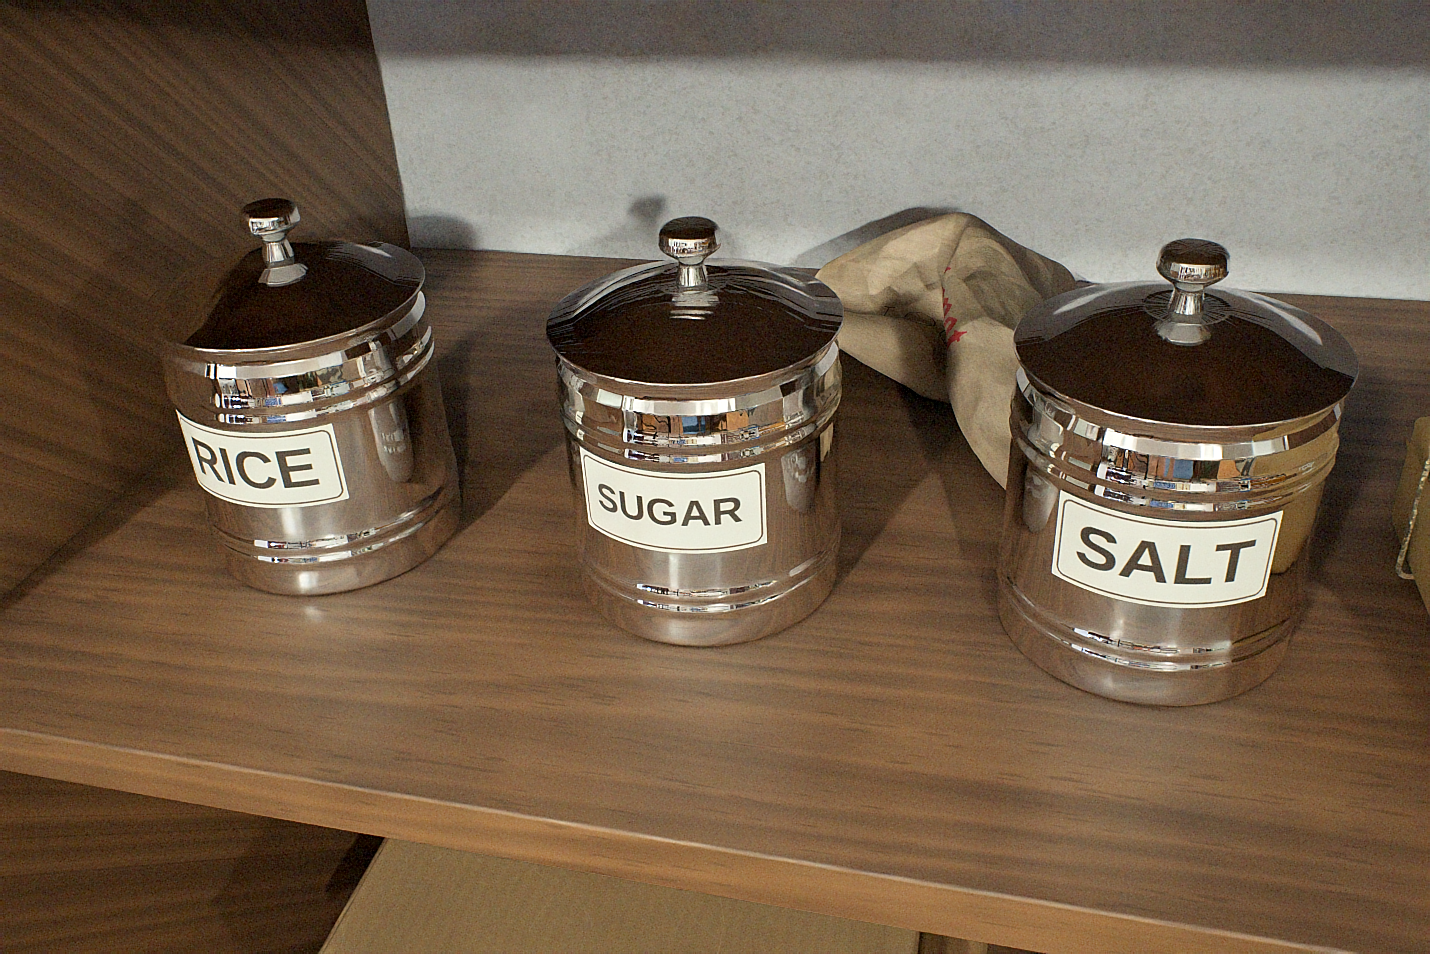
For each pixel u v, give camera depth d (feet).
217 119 2.037
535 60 2.453
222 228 2.075
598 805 1.330
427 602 1.640
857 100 2.337
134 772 1.456
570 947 1.989
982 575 1.626
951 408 1.990
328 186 2.364
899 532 1.716
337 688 1.508
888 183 2.403
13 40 1.632
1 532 1.688
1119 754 1.352
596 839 1.313
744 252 2.551
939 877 1.228
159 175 1.919
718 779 1.352
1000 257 1.987
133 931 2.023
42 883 1.820
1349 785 1.299
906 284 2.125
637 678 1.494
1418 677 1.427
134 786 1.471
